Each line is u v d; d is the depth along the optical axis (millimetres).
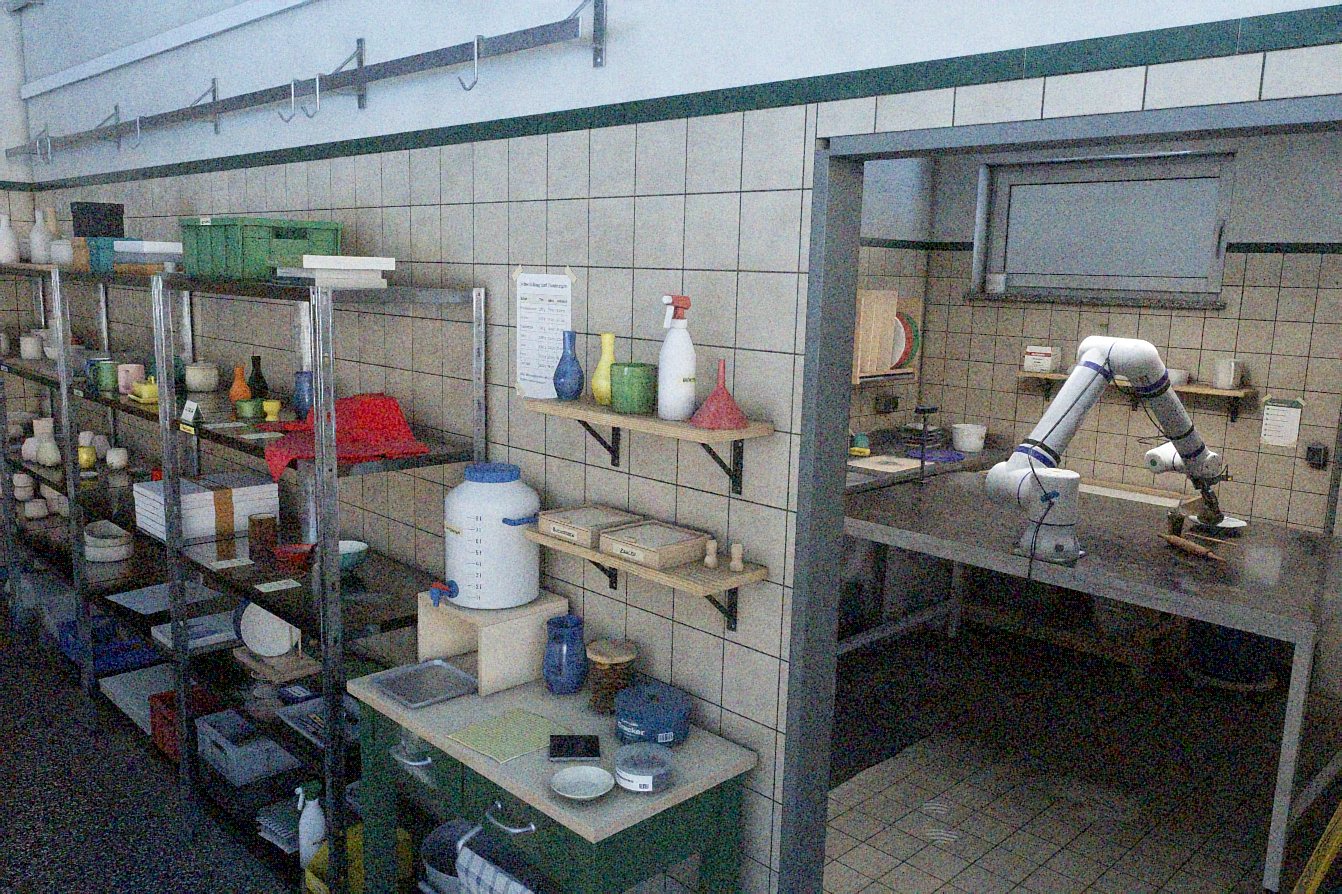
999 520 4180
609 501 2400
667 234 2181
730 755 2118
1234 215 4816
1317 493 4692
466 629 2627
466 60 2353
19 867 3142
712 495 2165
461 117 2658
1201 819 3623
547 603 2476
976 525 4084
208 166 3795
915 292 5917
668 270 2190
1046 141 1594
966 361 5859
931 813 3611
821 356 1942
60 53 4864
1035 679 4851
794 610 2039
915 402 6080
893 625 4878
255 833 3016
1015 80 1615
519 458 2631
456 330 2773
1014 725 4343
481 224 2644
